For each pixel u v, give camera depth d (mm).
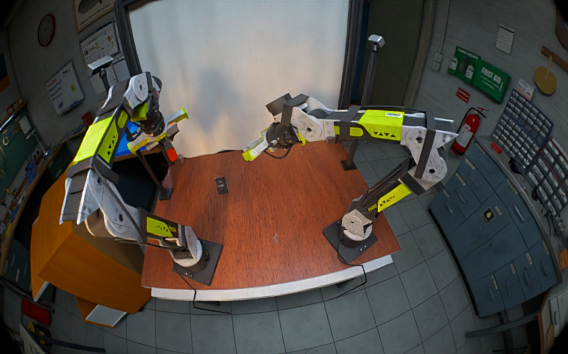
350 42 560
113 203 180
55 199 468
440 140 212
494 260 583
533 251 274
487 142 725
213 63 588
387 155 1985
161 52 492
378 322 829
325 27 552
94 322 450
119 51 863
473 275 742
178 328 791
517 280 332
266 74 667
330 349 742
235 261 513
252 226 603
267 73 664
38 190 848
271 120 826
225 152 885
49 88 656
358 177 754
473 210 841
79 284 390
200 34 497
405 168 302
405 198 1535
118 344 545
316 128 349
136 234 223
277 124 464
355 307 929
